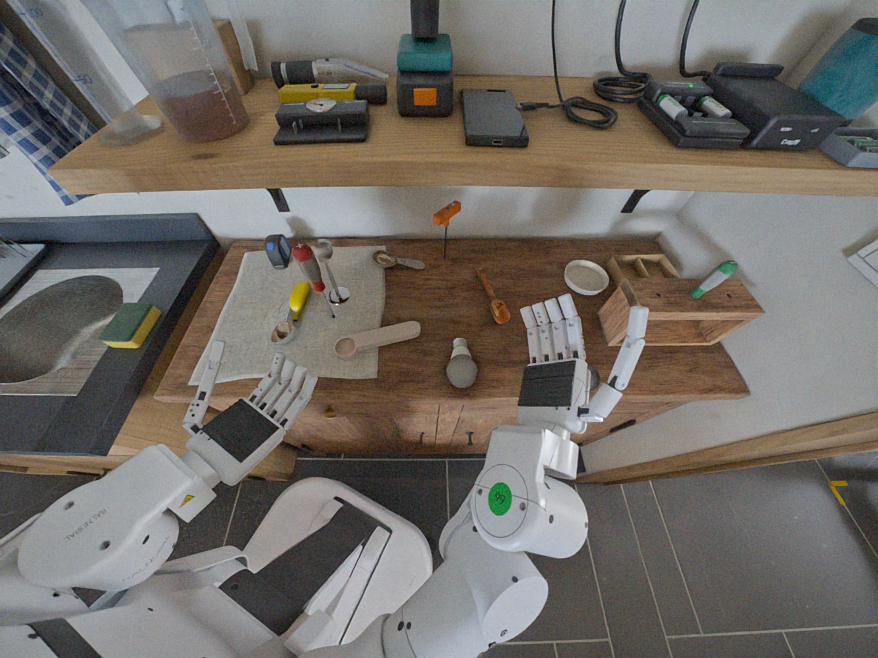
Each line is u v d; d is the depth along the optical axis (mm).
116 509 241
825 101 336
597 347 574
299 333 589
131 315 563
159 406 596
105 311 743
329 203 671
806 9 390
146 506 248
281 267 678
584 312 620
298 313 602
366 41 428
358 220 713
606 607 975
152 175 318
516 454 284
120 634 212
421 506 1148
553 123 364
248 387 526
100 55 431
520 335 588
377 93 378
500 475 286
